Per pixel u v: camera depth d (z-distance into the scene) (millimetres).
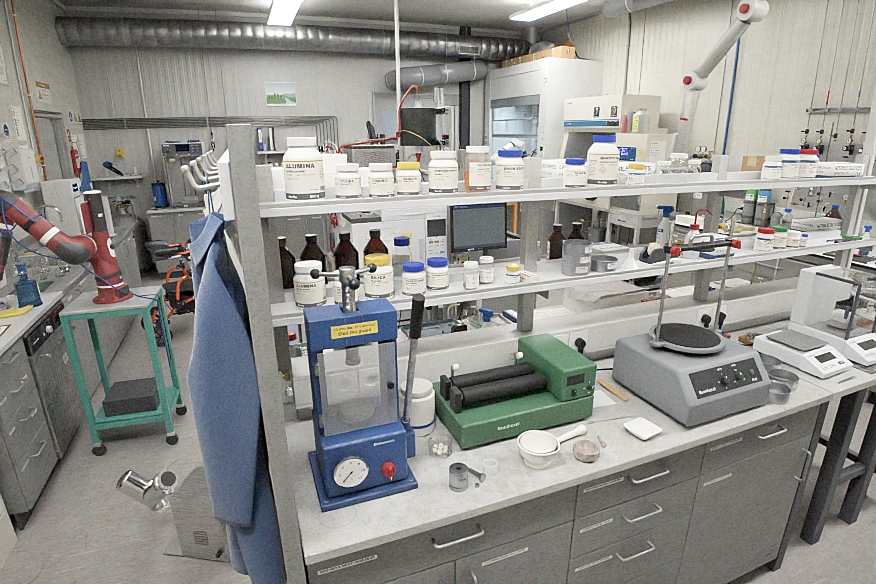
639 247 2093
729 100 4854
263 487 1232
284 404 1573
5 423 2125
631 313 2019
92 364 3382
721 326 2141
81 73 5937
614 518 1487
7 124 3996
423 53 7064
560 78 6323
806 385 1780
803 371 1887
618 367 1775
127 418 2829
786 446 1755
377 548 1179
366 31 6655
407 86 7003
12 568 2044
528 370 1621
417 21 7132
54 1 5295
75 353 2625
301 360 1616
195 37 5927
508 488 1284
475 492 1271
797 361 1890
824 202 4151
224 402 1135
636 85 6017
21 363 2353
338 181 1365
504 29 7709
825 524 2286
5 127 3954
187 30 5862
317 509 1211
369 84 7270
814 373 1834
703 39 5055
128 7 5892
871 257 3388
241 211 828
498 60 7890
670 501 1573
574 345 1879
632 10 5384
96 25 5509
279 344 1512
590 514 1441
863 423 3097
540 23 7259
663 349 1672
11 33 4159
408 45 6888
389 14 6684
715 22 4895
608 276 1737
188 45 5994
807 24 4073
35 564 2072
